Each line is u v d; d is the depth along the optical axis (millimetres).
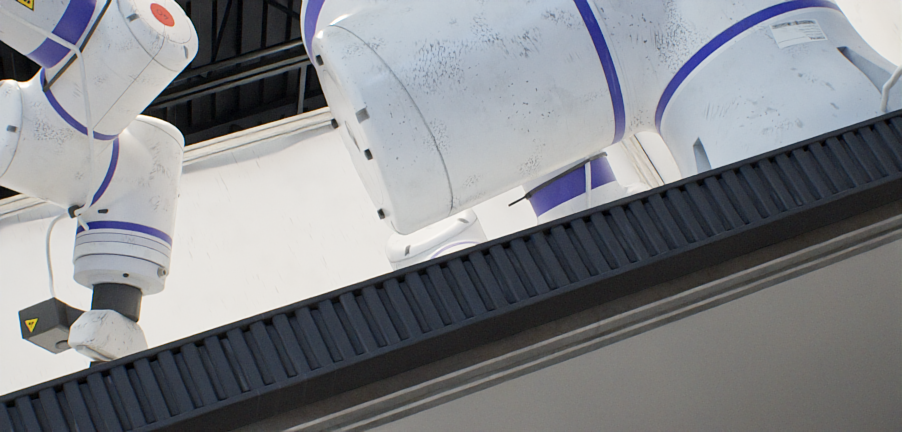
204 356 837
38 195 1622
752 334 1167
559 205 1592
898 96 1066
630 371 1117
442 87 1113
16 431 797
